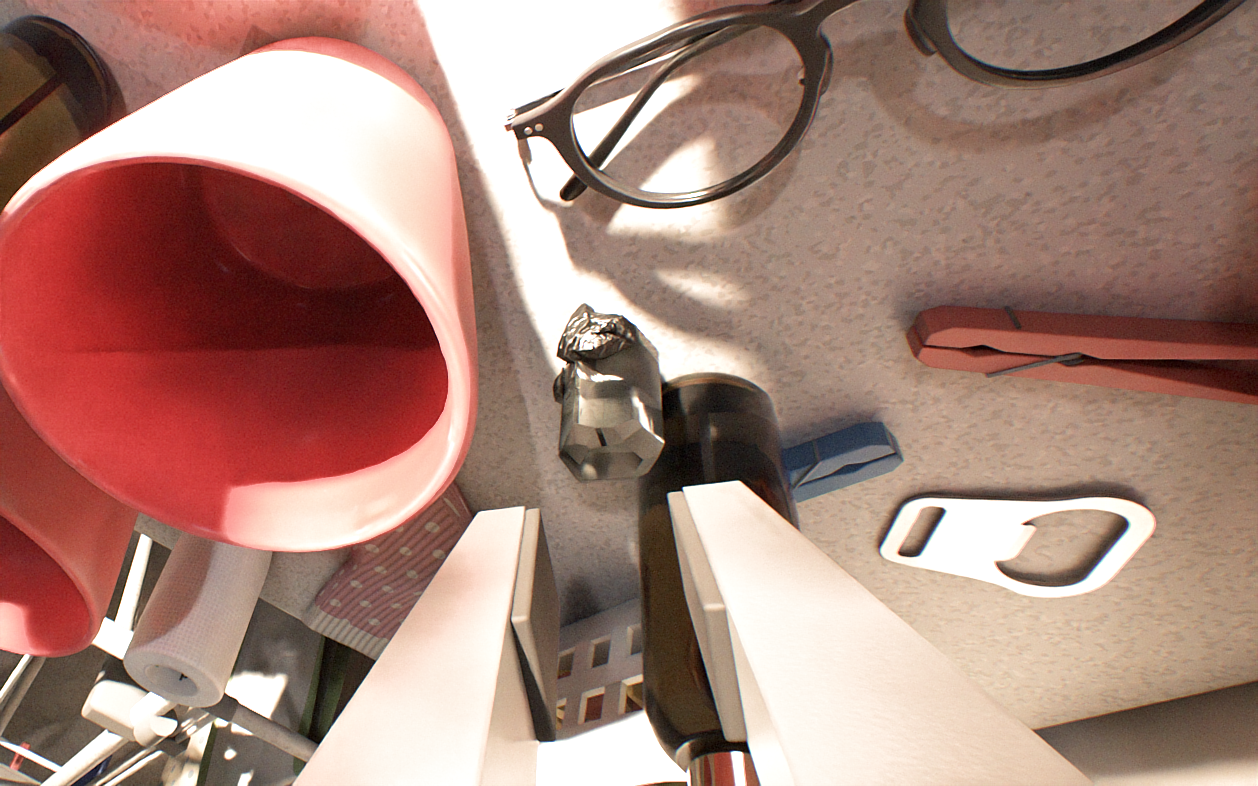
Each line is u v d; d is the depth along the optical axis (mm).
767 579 76
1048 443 219
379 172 137
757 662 64
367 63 185
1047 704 289
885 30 166
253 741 583
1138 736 280
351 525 183
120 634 438
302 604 395
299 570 375
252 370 229
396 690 74
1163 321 188
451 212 159
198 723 485
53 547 231
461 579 94
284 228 234
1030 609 261
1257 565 226
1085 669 272
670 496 103
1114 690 274
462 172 216
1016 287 194
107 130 143
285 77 158
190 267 232
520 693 82
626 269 221
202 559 338
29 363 184
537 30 186
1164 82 159
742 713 78
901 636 63
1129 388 193
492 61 194
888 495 247
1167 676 263
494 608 85
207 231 238
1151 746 276
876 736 53
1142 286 185
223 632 321
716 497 98
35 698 1364
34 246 166
